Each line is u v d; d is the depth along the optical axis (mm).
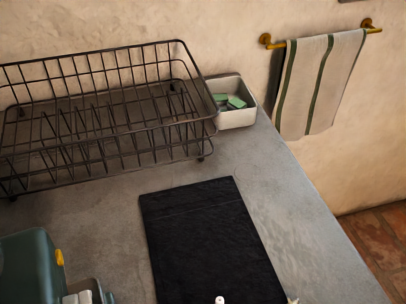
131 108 852
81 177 700
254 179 693
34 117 831
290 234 607
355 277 552
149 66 891
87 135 751
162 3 795
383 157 1466
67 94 881
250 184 684
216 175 701
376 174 1540
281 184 684
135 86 879
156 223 619
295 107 1031
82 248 591
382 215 1706
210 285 540
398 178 1616
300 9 900
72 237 605
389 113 1282
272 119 1049
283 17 902
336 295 533
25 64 802
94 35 801
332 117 1116
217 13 846
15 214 639
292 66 933
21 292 321
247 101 834
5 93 835
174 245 589
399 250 1575
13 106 824
